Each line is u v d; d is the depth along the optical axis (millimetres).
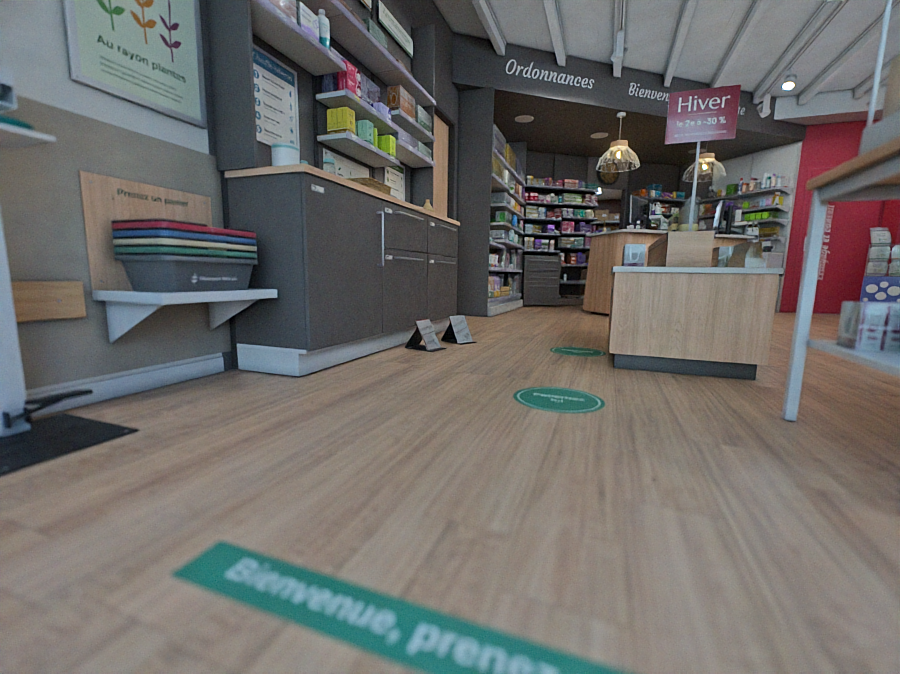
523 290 6400
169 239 1329
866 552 711
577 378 1904
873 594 616
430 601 587
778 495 896
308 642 519
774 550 712
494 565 663
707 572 656
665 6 3742
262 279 1825
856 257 5778
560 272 6947
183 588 603
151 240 1327
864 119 5534
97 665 484
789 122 5680
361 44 2481
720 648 521
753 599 602
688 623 558
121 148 1460
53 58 1269
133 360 1545
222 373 1878
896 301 4558
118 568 641
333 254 1892
